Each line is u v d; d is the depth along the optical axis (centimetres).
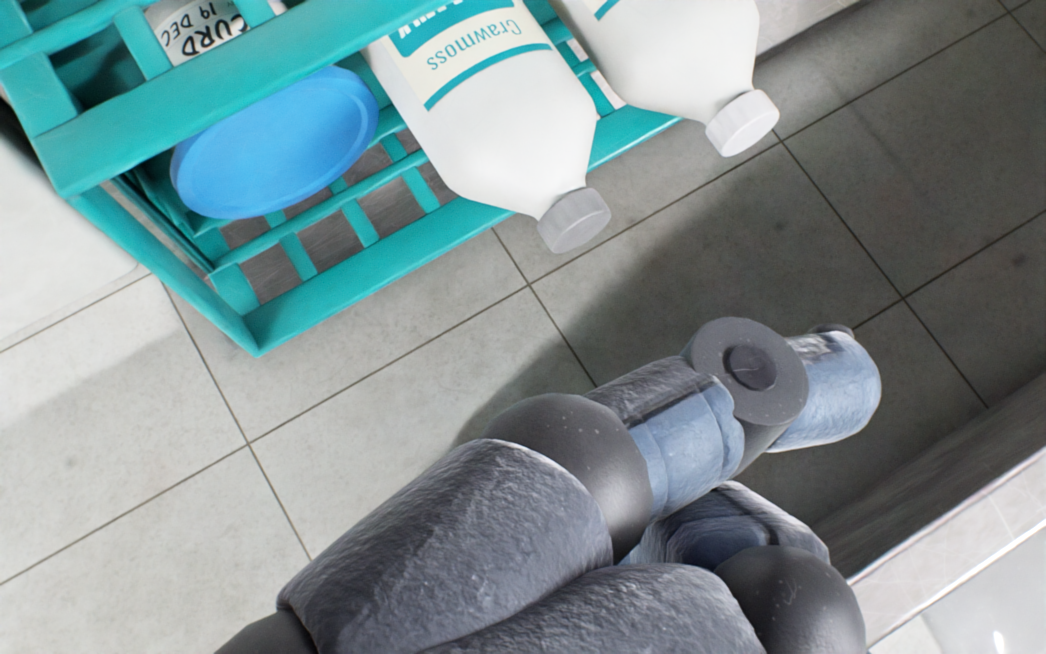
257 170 55.4
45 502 85.4
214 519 85.1
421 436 87.5
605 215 51.0
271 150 54.4
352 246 89.4
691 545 11.1
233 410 88.1
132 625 82.3
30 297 73.6
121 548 84.2
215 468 86.4
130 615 82.5
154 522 84.9
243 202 57.5
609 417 11.3
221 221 73.6
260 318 71.2
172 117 43.5
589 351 90.1
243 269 88.6
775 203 94.9
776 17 97.4
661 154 96.4
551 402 11.3
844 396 13.1
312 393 88.6
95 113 43.6
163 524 84.9
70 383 88.7
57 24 45.0
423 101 51.2
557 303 91.5
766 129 53.5
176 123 43.4
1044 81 99.4
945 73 99.6
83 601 82.8
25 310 74.7
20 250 67.8
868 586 45.3
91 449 86.9
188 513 85.2
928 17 101.7
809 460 87.1
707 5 51.3
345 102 54.3
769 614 9.7
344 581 9.0
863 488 86.4
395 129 75.9
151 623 82.3
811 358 13.2
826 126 97.6
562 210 49.9
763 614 9.7
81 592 83.1
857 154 96.6
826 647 9.6
